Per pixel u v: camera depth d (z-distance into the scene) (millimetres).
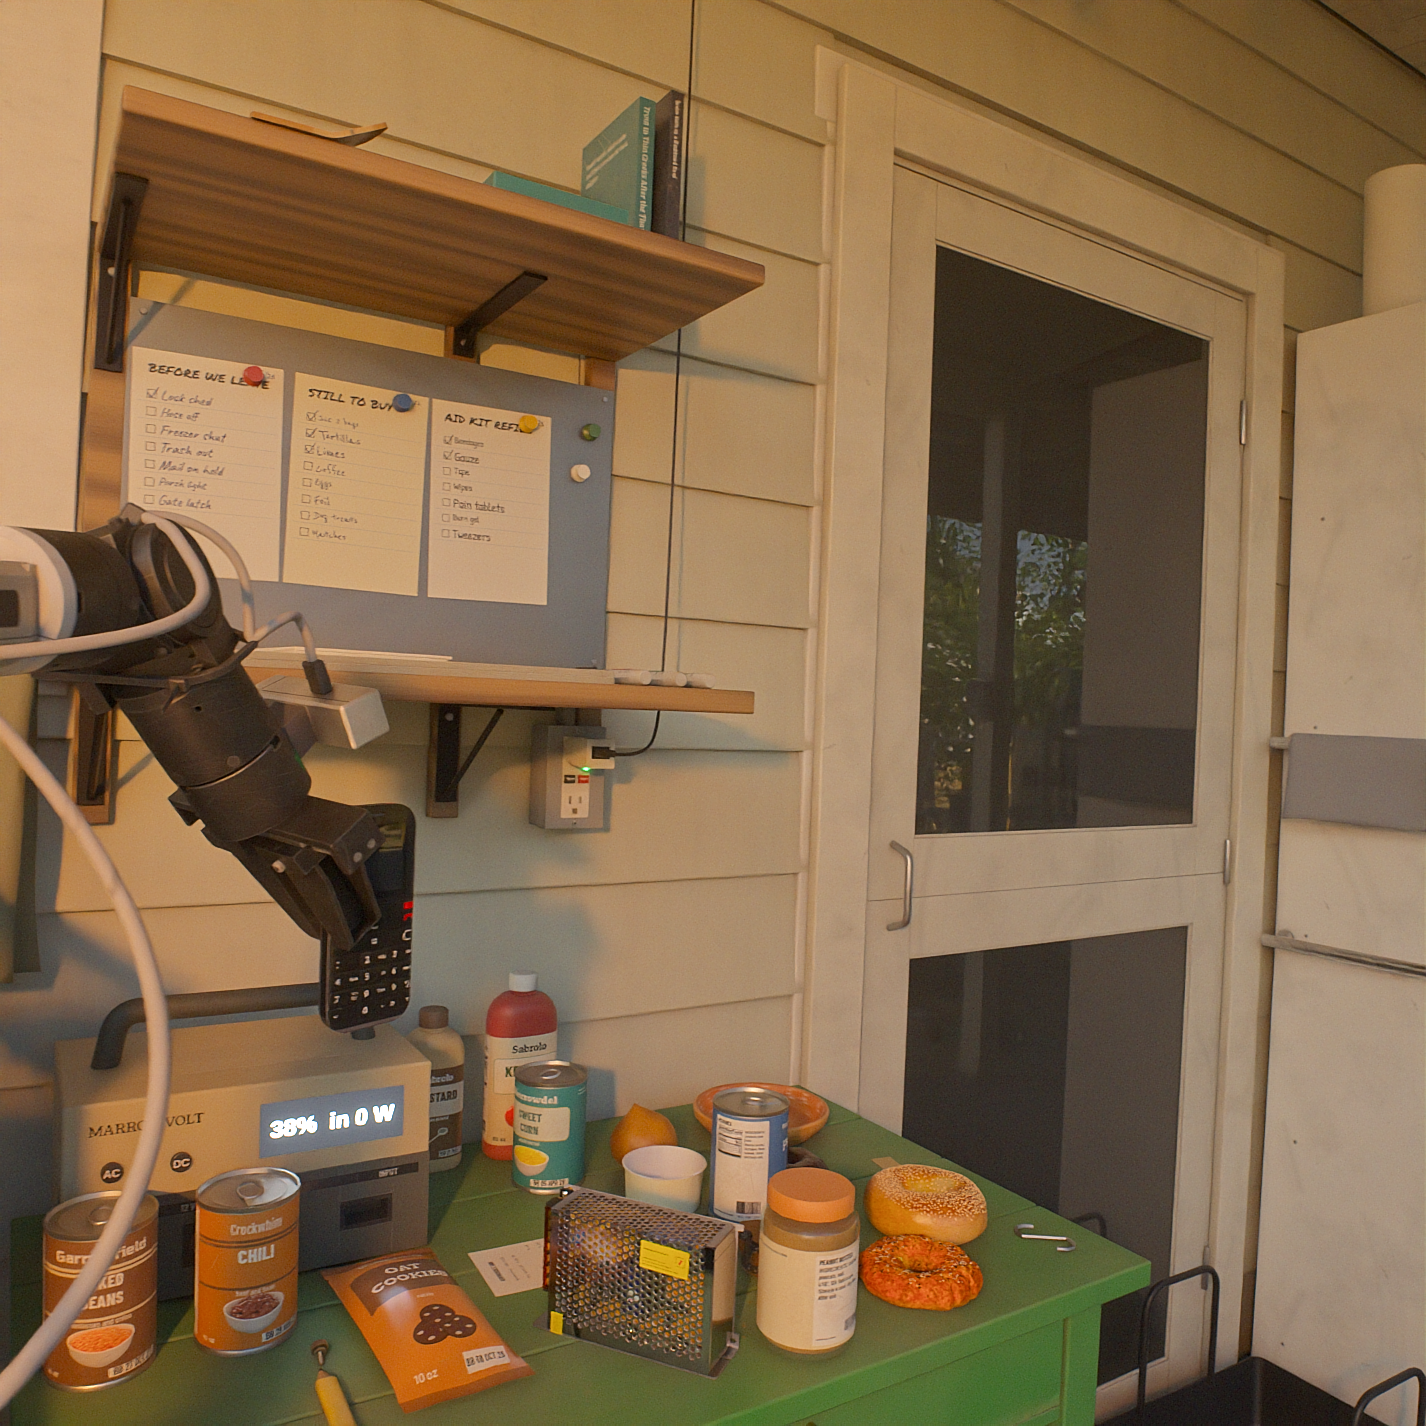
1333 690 1983
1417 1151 1831
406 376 1194
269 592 1126
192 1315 859
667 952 1406
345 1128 945
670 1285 822
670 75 1374
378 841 553
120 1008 931
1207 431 1971
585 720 1319
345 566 1164
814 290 1509
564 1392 785
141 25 1062
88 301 1050
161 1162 869
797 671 1507
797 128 1478
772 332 1468
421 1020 1156
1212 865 1998
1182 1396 1828
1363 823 1859
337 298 1142
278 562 1129
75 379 1036
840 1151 1249
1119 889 1861
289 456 1133
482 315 1168
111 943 1077
